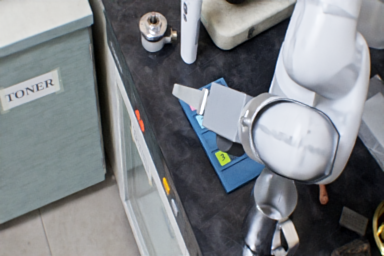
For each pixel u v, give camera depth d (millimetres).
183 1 1138
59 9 1448
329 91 728
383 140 1164
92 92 1659
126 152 1713
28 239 1962
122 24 1285
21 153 1698
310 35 695
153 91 1202
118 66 1379
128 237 1988
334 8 691
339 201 1102
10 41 1391
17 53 1432
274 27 1305
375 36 957
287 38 721
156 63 1237
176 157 1130
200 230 1059
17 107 1561
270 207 1086
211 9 1251
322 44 692
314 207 1093
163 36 1234
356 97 734
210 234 1056
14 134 1628
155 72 1226
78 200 2044
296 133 695
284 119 709
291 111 709
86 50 1535
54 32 1428
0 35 1399
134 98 1296
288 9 1285
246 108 782
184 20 1164
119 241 1979
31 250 1944
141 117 1278
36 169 1782
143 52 1250
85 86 1629
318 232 1069
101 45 1651
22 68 1474
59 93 1600
